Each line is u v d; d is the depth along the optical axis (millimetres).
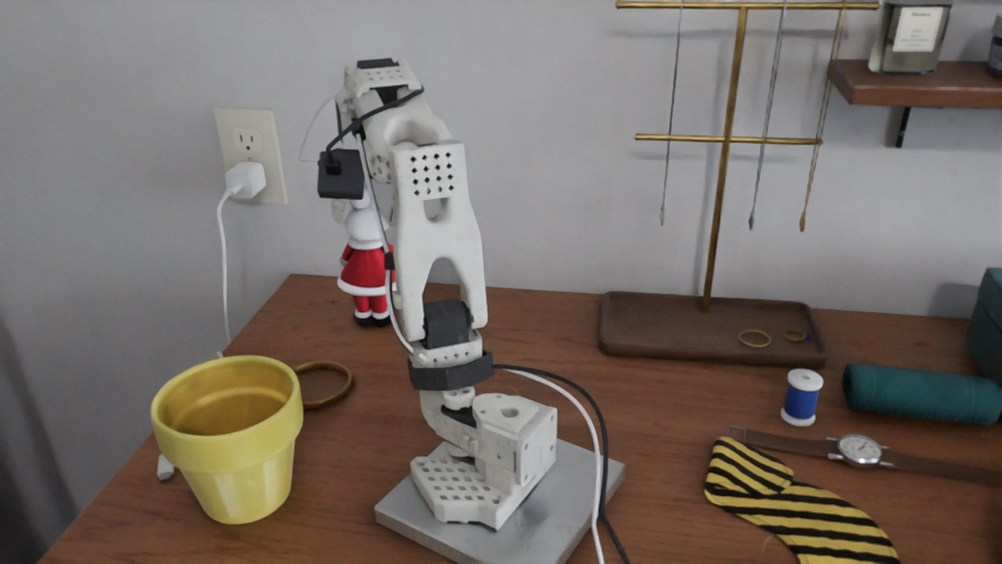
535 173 858
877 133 782
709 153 818
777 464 638
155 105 892
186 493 621
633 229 872
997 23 671
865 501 605
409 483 603
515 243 903
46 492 1238
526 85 814
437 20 797
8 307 1069
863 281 858
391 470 641
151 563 560
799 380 671
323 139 879
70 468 1203
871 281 857
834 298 873
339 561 559
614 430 682
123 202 960
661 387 737
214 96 875
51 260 1020
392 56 822
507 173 864
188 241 973
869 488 618
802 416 680
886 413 685
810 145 798
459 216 554
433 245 554
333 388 741
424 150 532
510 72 810
